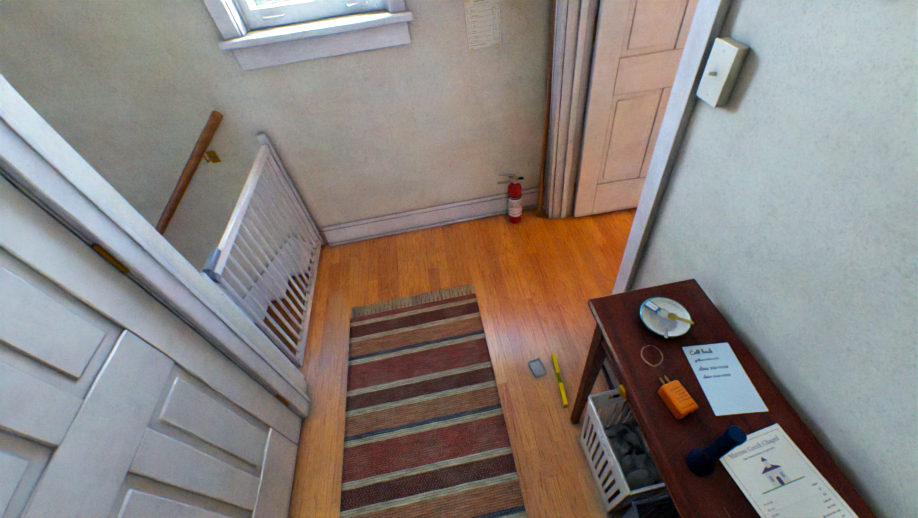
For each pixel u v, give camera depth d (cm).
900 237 53.1
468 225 232.7
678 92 89.7
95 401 76.7
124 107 160.6
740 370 77.6
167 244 102.8
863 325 60.3
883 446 61.0
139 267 90.2
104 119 162.7
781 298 74.3
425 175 209.7
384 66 165.3
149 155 176.6
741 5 70.9
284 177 192.7
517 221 227.8
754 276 80.0
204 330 109.1
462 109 185.5
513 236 222.4
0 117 67.1
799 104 63.5
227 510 108.1
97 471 74.7
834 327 64.9
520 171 218.3
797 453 66.9
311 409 163.2
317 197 208.3
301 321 195.8
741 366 78.2
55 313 72.7
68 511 68.6
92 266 81.2
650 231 118.4
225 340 116.1
